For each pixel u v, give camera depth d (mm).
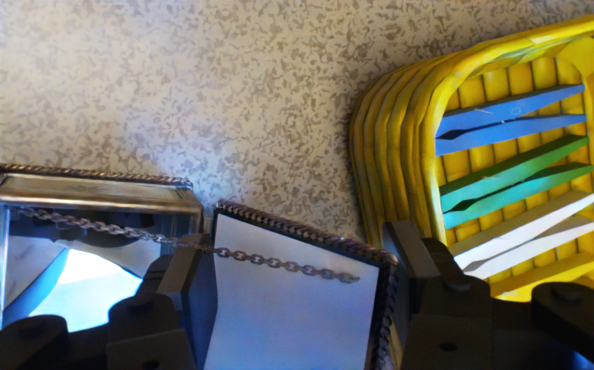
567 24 164
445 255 145
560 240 243
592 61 243
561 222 253
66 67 189
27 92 187
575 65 244
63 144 193
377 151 187
